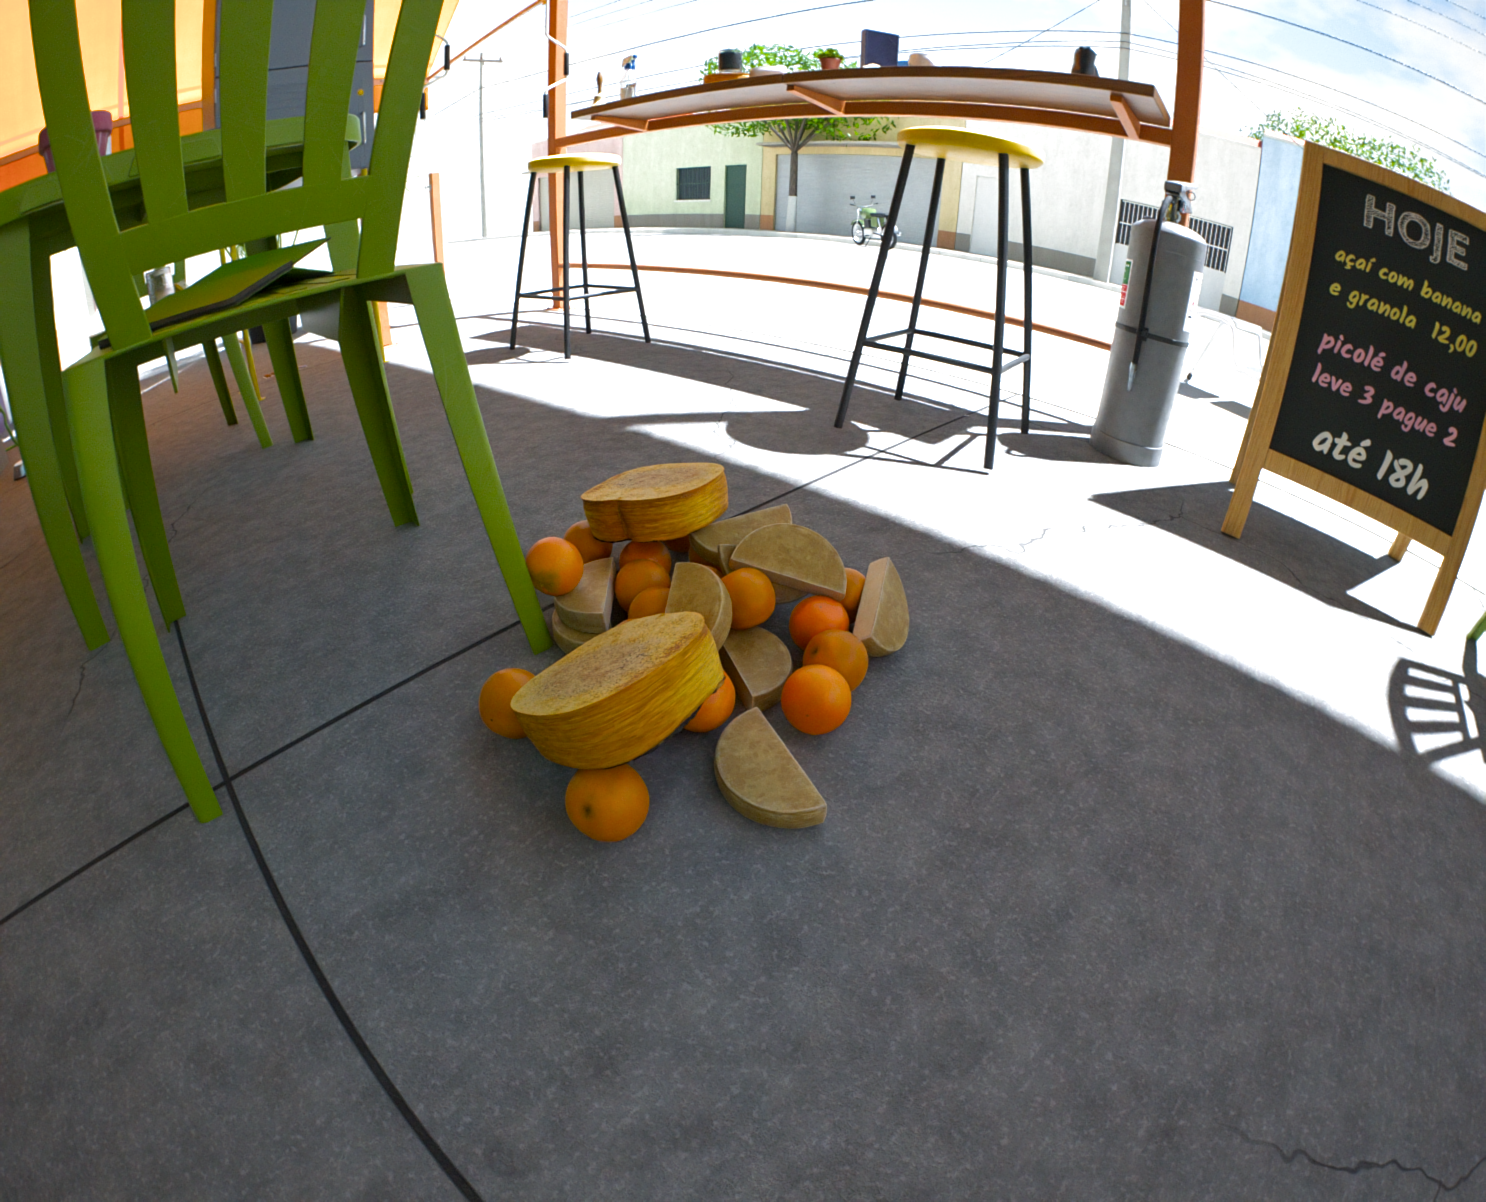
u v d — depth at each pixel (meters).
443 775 0.598
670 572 0.922
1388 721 0.672
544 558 0.724
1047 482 1.292
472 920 0.473
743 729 0.628
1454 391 0.738
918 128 1.043
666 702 0.512
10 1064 0.242
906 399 1.750
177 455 1.466
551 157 1.714
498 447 1.346
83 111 0.209
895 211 1.180
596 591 0.768
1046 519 1.133
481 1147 0.326
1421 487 0.839
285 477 1.249
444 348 0.571
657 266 2.590
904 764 0.635
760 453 1.325
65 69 0.174
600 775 0.521
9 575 0.907
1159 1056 0.371
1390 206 0.712
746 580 0.725
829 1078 0.385
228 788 0.550
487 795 0.582
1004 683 0.742
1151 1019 0.398
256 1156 0.279
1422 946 0.385
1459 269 0.648
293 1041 0.360
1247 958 0.427
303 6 1.228
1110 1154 0.315
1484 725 0.648
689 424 1.473
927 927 0.485
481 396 1.705
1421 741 0.632
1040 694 0.726
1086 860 0.532
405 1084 0.353
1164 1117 0.330
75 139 0.218
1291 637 0.846
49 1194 0.175
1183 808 0.576
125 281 0.323
